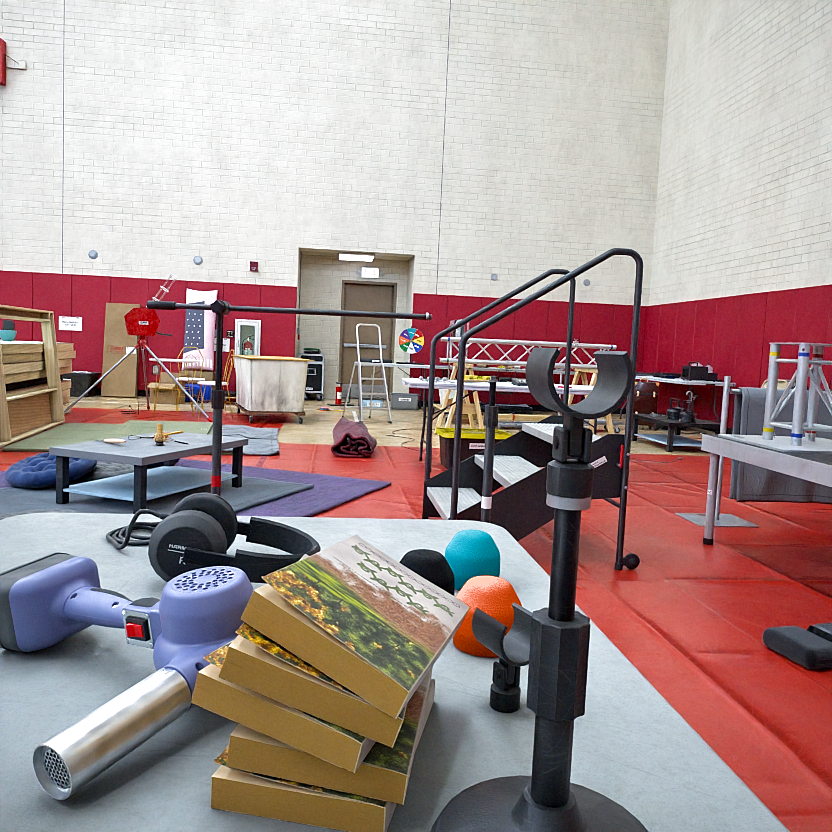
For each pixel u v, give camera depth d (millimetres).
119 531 1028
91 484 4418
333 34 12092
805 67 8934
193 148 11999
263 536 965
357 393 13831
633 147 12826
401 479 5692
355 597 479
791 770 1863
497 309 12742
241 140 12073
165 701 491
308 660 421
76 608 624
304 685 416
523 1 12394
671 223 12345
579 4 12504
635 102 12761
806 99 8893
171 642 551
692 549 3993
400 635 463
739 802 472
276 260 12304
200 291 12106
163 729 527
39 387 7975
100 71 11736
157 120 11898
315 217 12315
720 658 2545
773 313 9299
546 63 12528
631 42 12662
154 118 11890
